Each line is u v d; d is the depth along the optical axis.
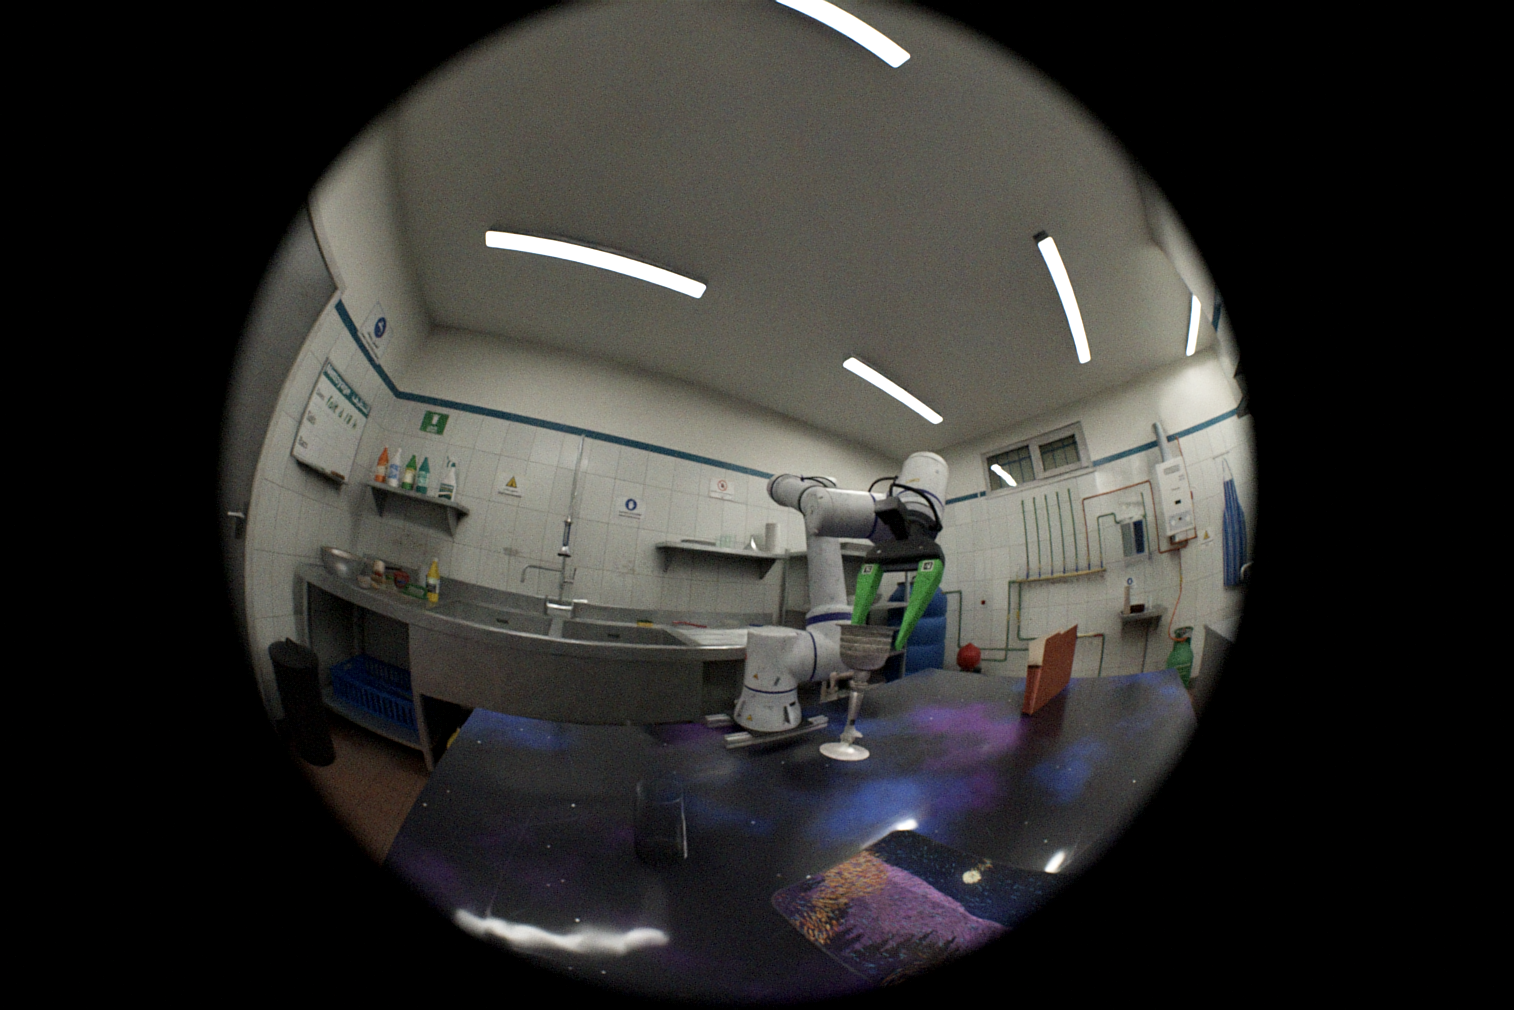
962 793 0.325
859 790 0.434
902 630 0.359
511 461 1.713
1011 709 0.612
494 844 0.154
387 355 1.057
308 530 0.548
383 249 0.591
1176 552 0.696
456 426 1.546
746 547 2.224
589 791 0.383
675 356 2.154
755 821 0.361
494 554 1.553
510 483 1.681
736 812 0.388
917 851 0.212
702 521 2.272
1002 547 2.359
